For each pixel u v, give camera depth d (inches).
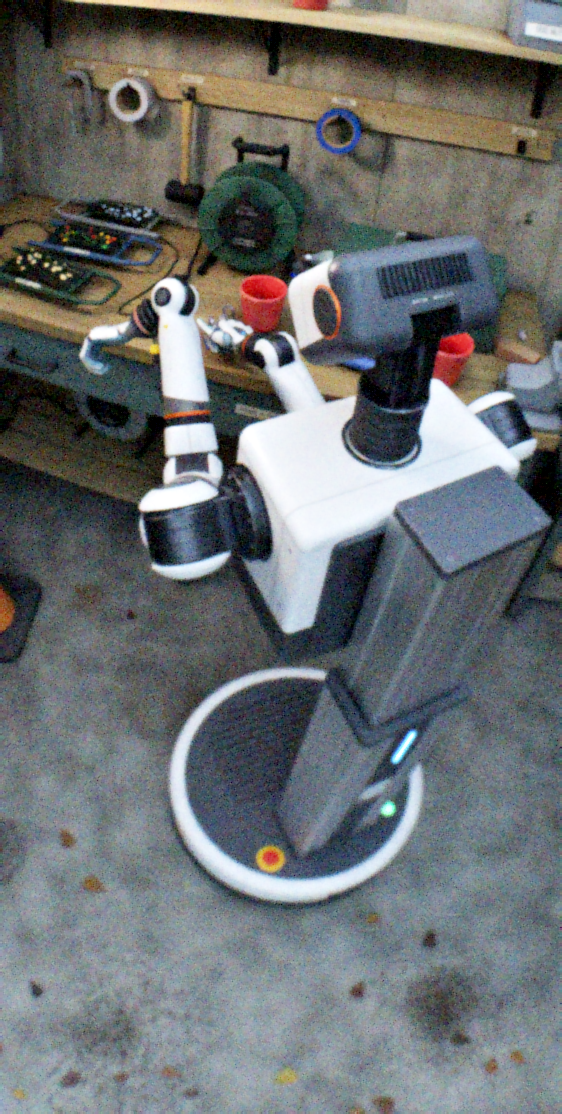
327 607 25.44
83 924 33.46
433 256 24.78
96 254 66.18
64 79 73.74
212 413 55.98
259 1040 25.43
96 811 43.47
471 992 28.22
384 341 23.15
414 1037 25.17
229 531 26.32
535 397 48.82
